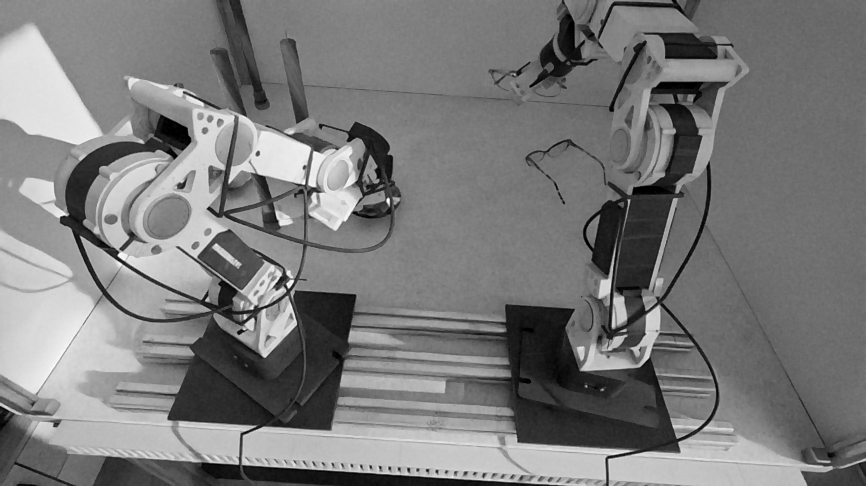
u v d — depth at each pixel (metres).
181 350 0.591
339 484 1.006
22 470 0.889
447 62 1.068
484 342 0.656
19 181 0.528
